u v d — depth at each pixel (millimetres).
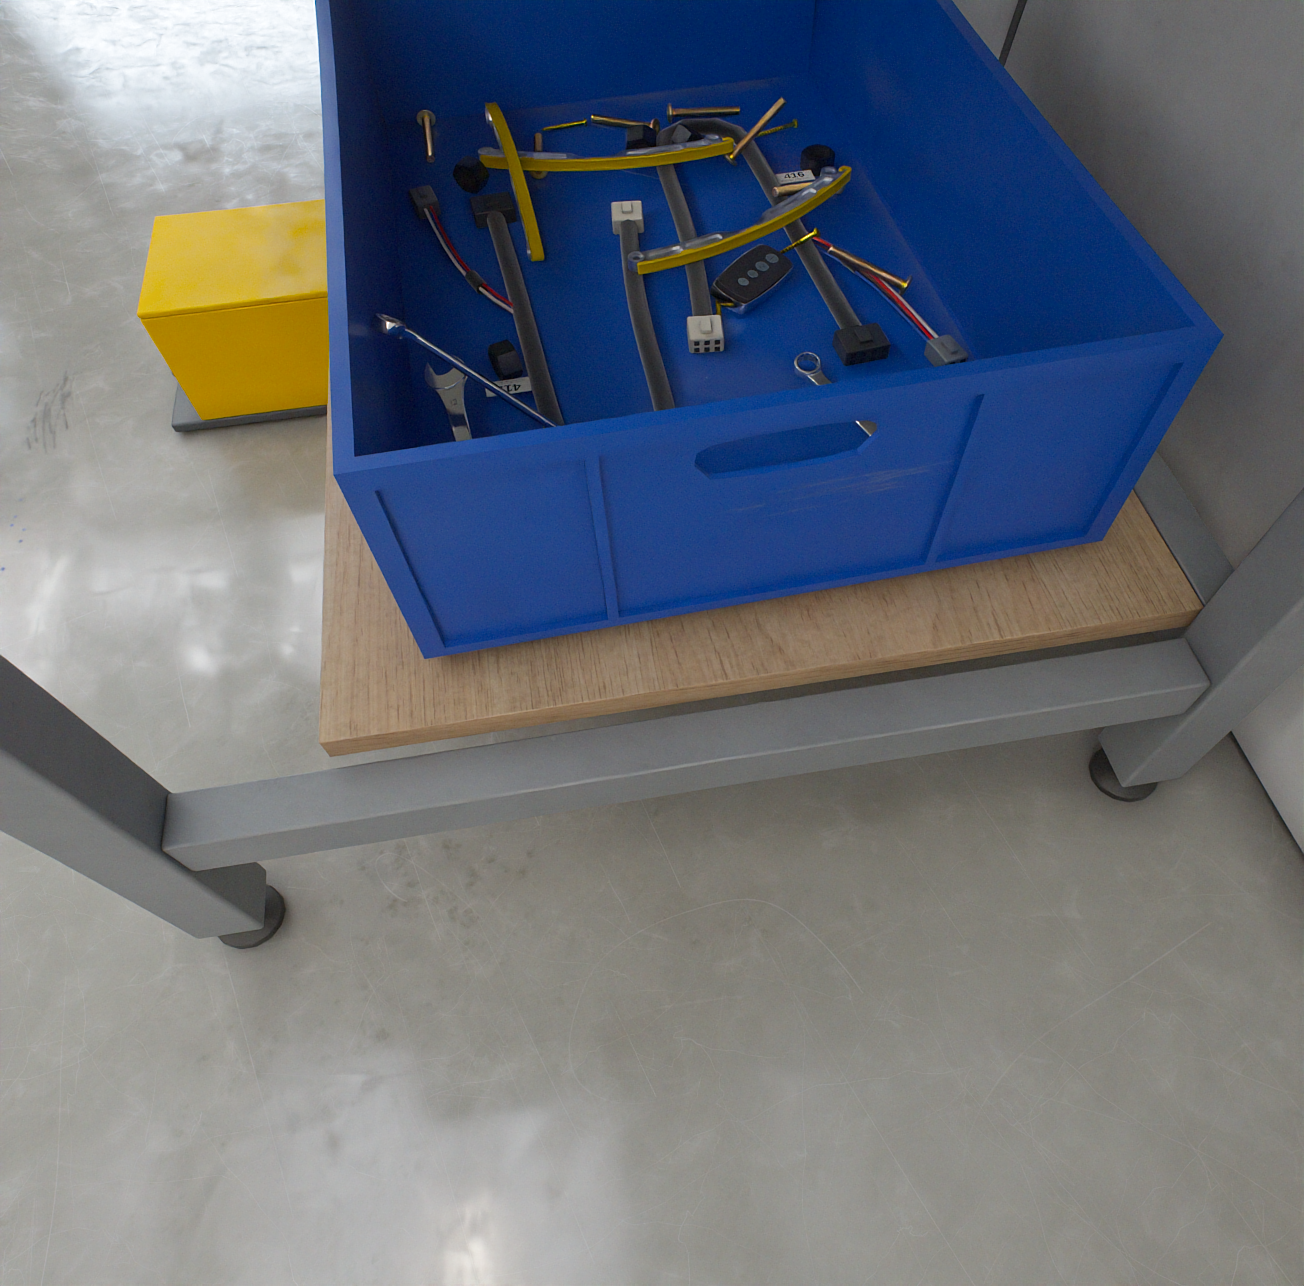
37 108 1275
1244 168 627
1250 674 541
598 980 643
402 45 804
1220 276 659
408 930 664
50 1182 589
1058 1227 560
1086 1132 585
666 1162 581
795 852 689
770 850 690
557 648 556
